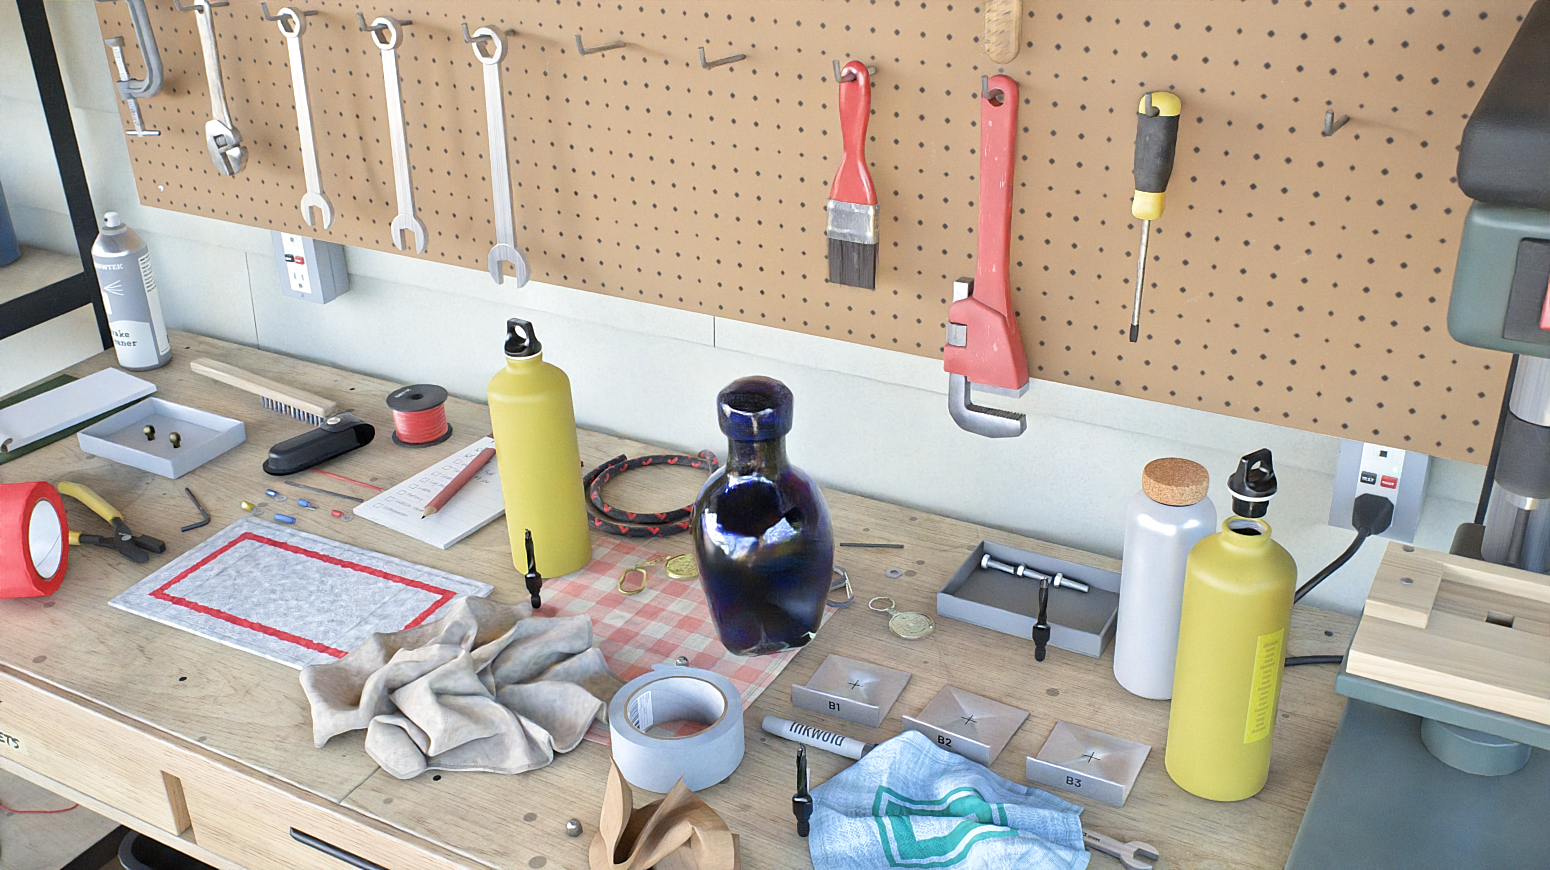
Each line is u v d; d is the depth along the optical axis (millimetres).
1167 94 1244
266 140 1850
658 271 1633
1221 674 1147
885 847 1163
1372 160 1223
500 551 1573
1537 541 1095
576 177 1635
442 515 1631
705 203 1565
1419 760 1192
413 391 1808
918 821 1169
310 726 1322
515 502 1488
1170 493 1233
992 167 1337
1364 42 1189
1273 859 1143
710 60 1491
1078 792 1212
